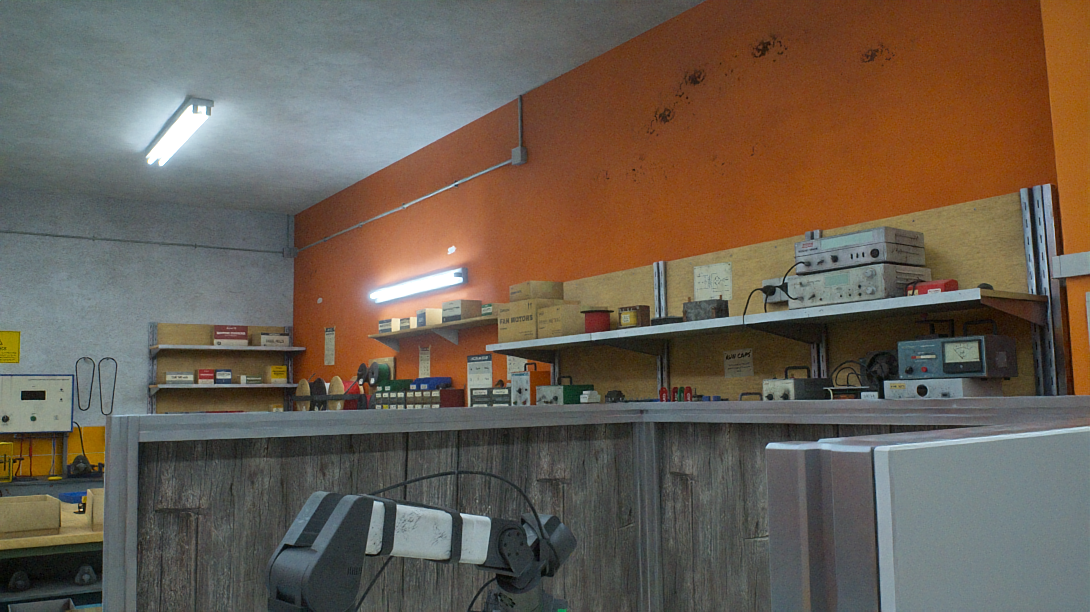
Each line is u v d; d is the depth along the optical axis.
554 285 4.059
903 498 0.240
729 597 1.707
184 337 7.113
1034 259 2.481
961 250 2.678
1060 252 2.446
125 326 6.880
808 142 3.216
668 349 3.729
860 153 3.030
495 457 1.704
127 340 6.878
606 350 4.068
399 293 5.865
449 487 1.641
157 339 6.992
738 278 3.424
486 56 4.248
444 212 5.481
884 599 0.238
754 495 1.668
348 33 3.937
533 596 1.111
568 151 4.437
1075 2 2.243
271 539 1.444
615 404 1.836
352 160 6.038
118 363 6.824
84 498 4.718
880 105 2.972
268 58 4.197
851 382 2.982
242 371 7.356
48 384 6.352
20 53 4.024
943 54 2.786
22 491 5.777
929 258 2.765
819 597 0.263
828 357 3.065
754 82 3.442
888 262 2.579
